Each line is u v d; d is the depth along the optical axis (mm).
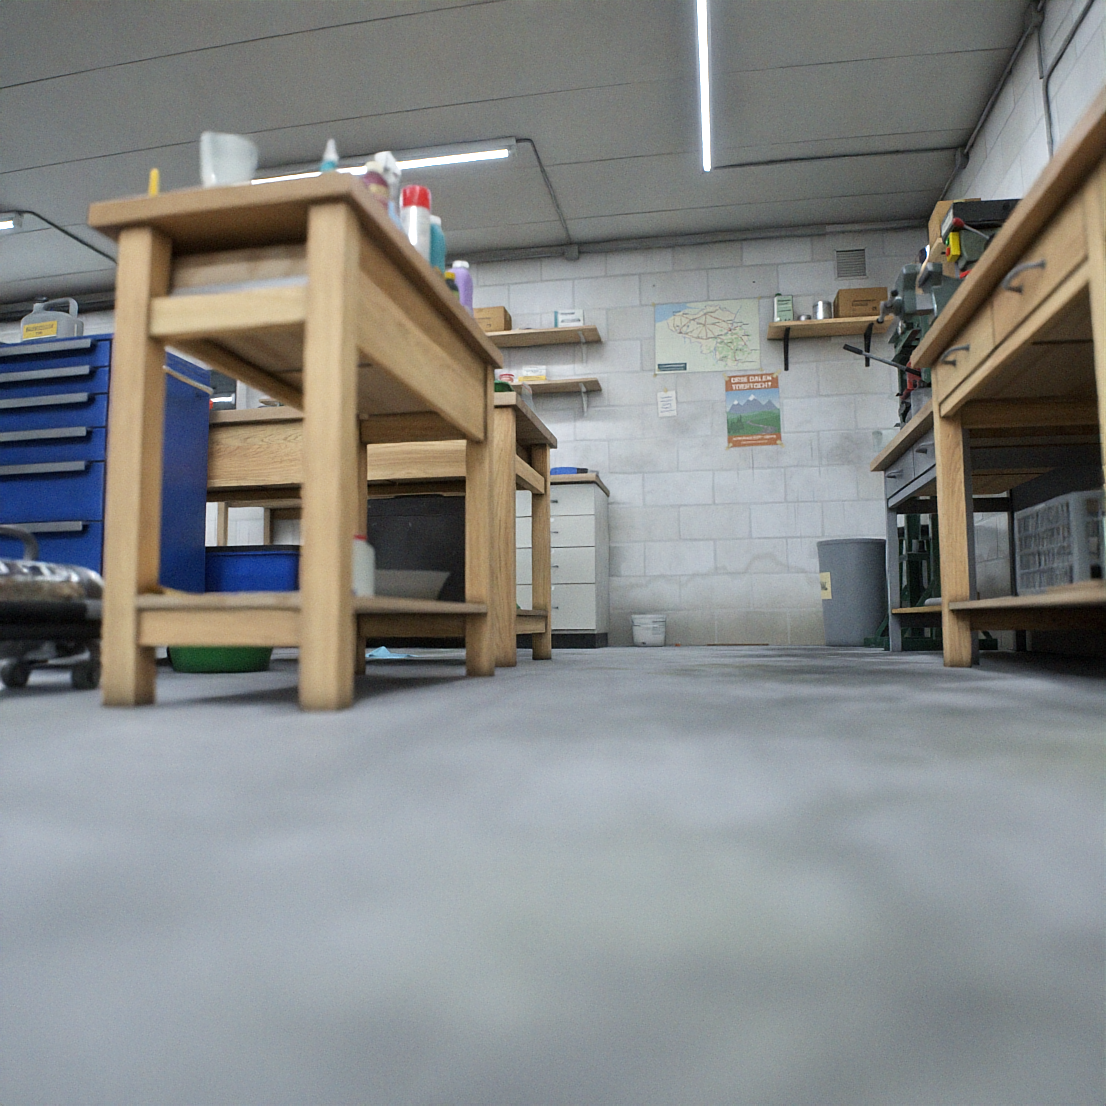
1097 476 2658
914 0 3075
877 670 2255
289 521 5421
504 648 2614
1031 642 3426
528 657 3377
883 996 293
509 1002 294
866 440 4802
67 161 4135
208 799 641
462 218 4853
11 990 295
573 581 4465
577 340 5115
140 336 1396
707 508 4941
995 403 2481
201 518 2740
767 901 399
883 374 4811
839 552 4410
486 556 2169
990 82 3558
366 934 360
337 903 401
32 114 3716
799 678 1981
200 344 1603
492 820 574
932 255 3911
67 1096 228
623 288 5129
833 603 4436
